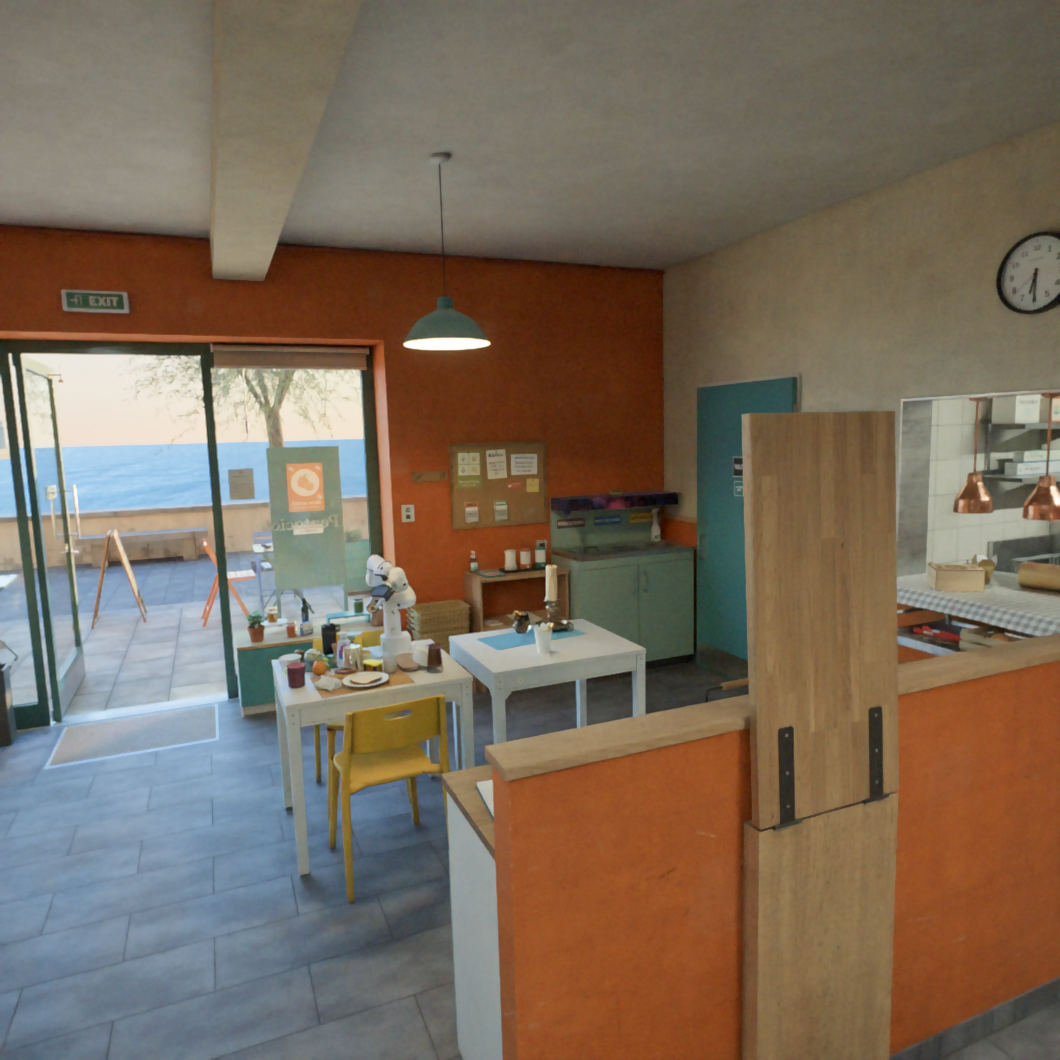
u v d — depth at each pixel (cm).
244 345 512.4
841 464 177.8
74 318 445.6
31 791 402.7
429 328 335.7
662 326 603.2
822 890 184.5
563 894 162.0
